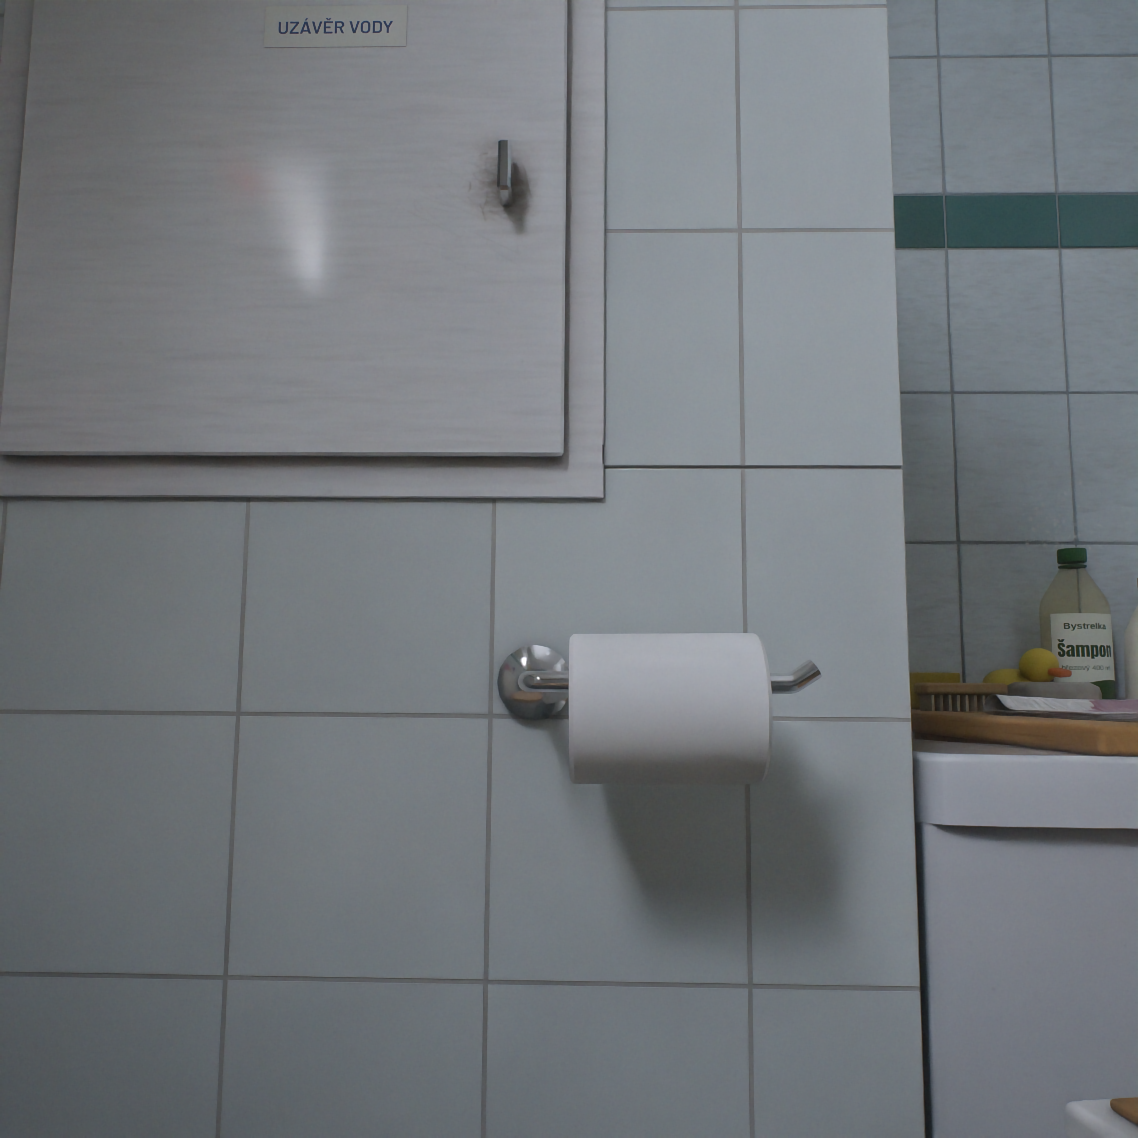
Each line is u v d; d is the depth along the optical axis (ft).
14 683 1.889
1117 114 4.359
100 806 1.856
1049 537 4.140
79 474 1.922
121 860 1.843
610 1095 1.771
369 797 1.845
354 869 1.830
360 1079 1.785
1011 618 4.104
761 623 1.866
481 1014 1.793
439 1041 1.789
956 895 1.835
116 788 1.860
